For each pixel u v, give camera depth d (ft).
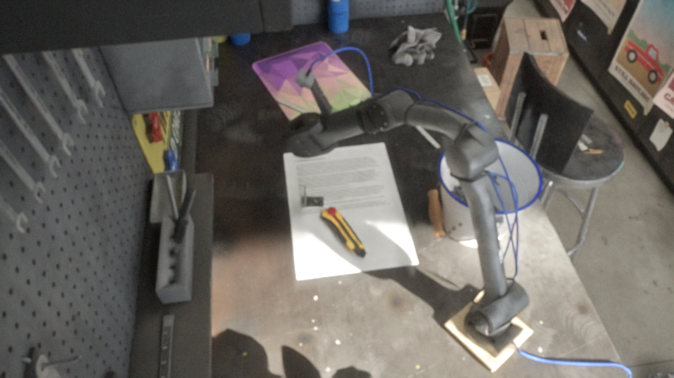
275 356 3.656
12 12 1.207
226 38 6.087
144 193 3.380
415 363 3.616
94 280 2.405
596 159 5.763
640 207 8.387
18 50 1.283
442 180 3.867
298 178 4.714
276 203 4.533
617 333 7.021
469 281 4.026
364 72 5.693
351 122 3.707
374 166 4.801
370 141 5.011
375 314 3.855
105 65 2.908
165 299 2.928
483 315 3.361
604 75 9.762
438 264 4.125
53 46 1.288
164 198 3.449
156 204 3.413
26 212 1.867
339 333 3.761
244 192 4.615
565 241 7.978
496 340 3.591
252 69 5.742
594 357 3.633
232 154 4.915
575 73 10.599
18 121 1.777
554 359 3.626
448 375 3.561
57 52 2.290
